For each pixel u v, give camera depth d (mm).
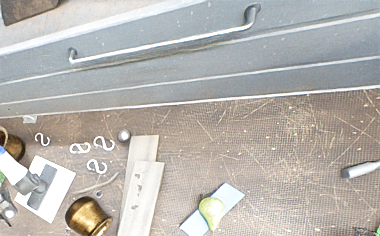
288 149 567
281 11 397
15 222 941
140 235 659
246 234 581
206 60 530
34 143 956
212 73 565
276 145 579
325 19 399
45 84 744
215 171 633
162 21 455
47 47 582
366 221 489
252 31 441
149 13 447
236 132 624
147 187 670
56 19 1757
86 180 816
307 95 565
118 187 757
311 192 536
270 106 597
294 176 554
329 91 549
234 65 529
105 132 809
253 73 542
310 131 553
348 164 514
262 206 574
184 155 677
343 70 489
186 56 529
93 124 837
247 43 468
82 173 828
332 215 514
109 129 803
